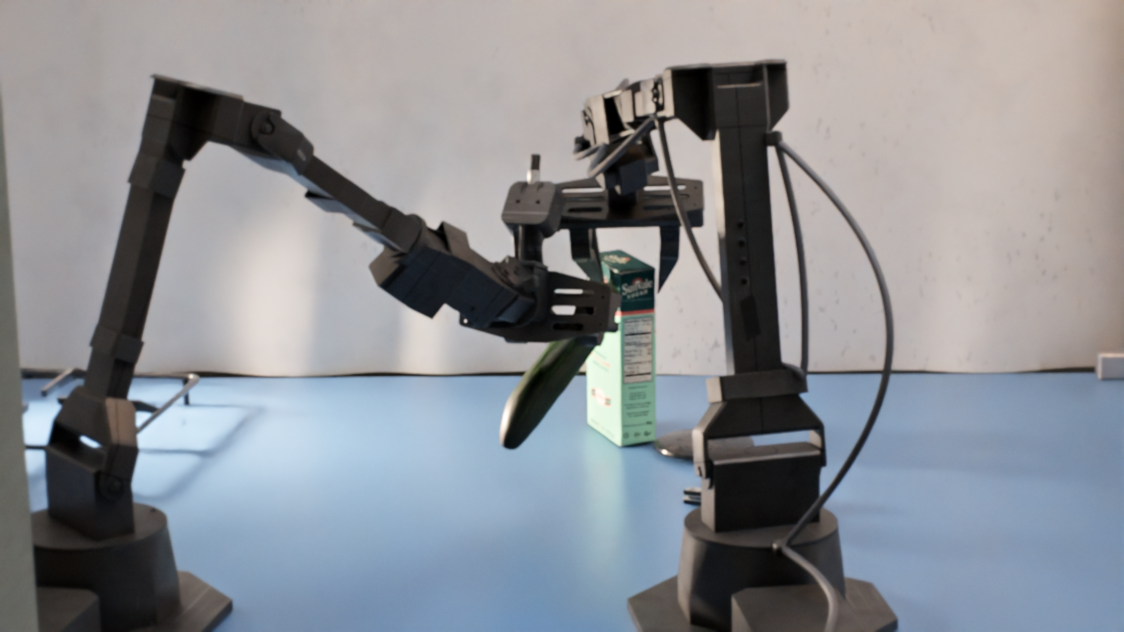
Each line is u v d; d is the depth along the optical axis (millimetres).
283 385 2967
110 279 2256
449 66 2922
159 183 2217
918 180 2932
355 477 2651
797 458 2222
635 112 2426
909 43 2895
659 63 2911
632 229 2953
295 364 2997
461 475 2651
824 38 2888
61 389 2967
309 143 2279
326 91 2923
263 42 2926
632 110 2425
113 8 2919
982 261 2937
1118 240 2945
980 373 3085
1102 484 2588
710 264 2948
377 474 2658
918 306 2964
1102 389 2894
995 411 2824
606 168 2396
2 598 899
